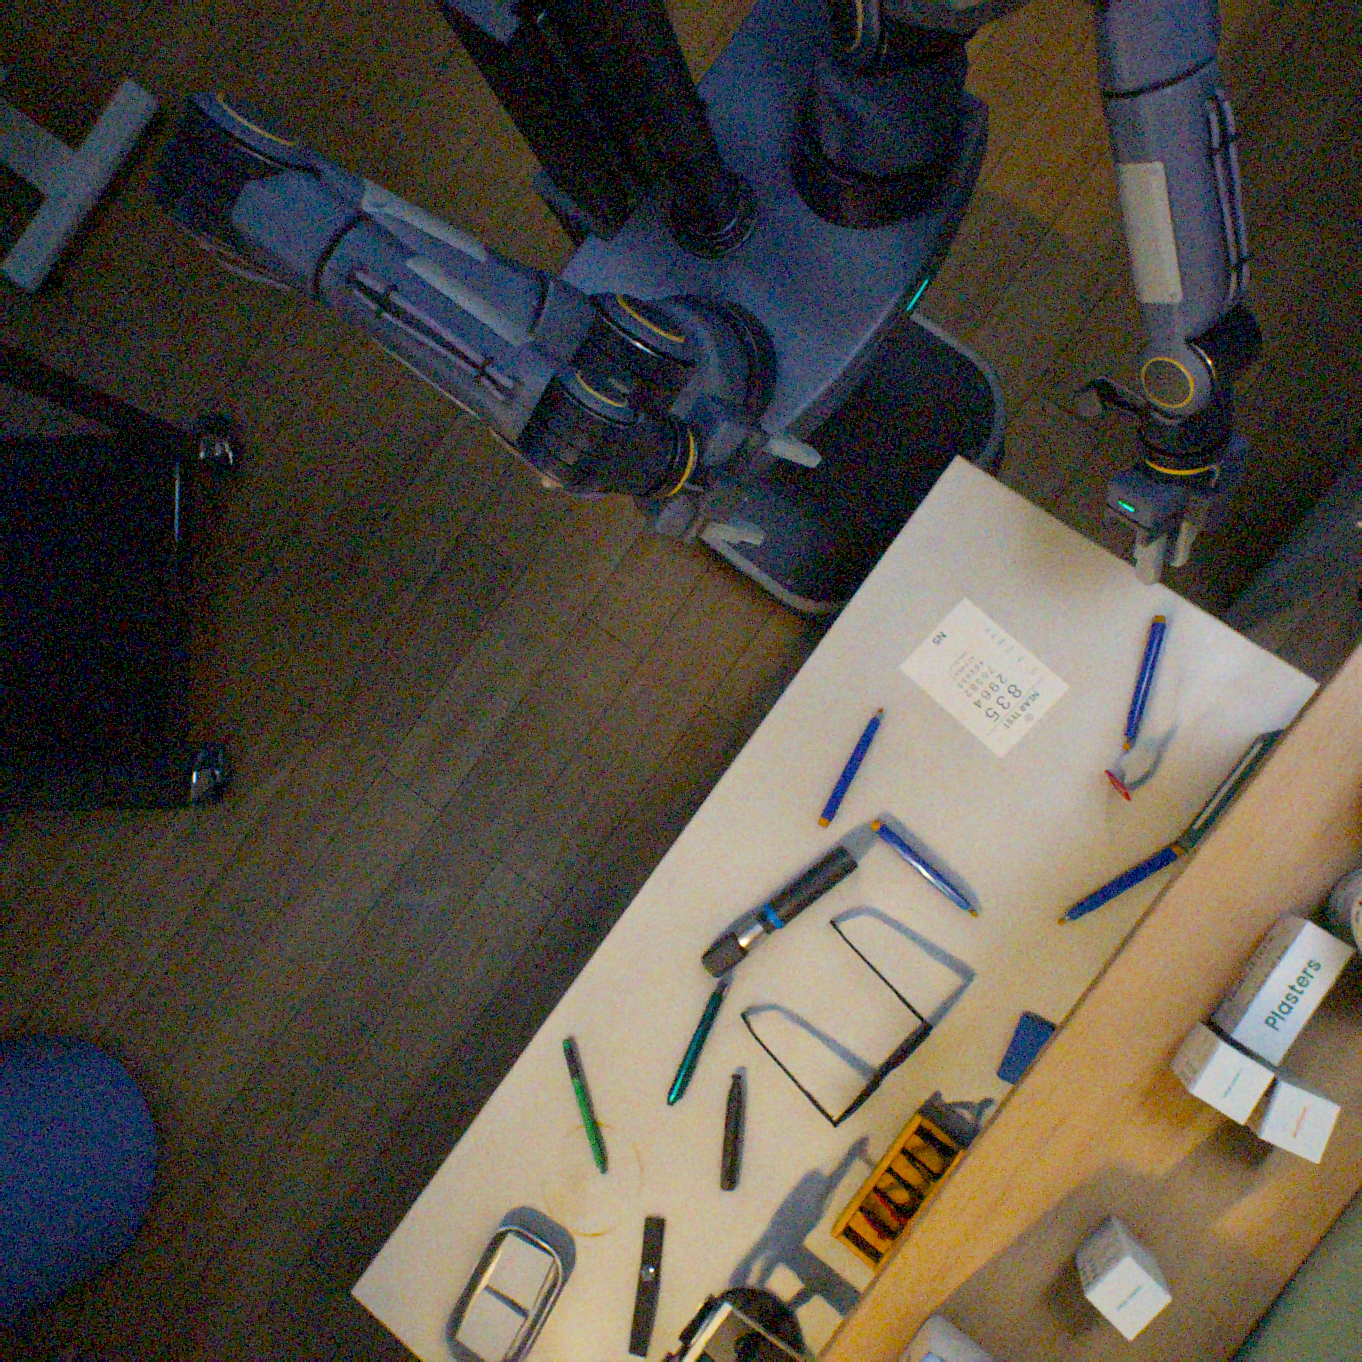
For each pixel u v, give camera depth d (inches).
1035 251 88.36
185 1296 94.54
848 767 53.81
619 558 92.61
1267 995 32.00
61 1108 89.25
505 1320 54.90
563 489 39.48
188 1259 94.74
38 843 100.15
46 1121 87.44
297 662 97.10
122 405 85.53
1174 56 33.39
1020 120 89.34
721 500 40.70
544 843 91.96
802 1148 53.39
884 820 53.81
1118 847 51.85
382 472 96.99
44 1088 89.55
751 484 80.93
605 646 92.27
